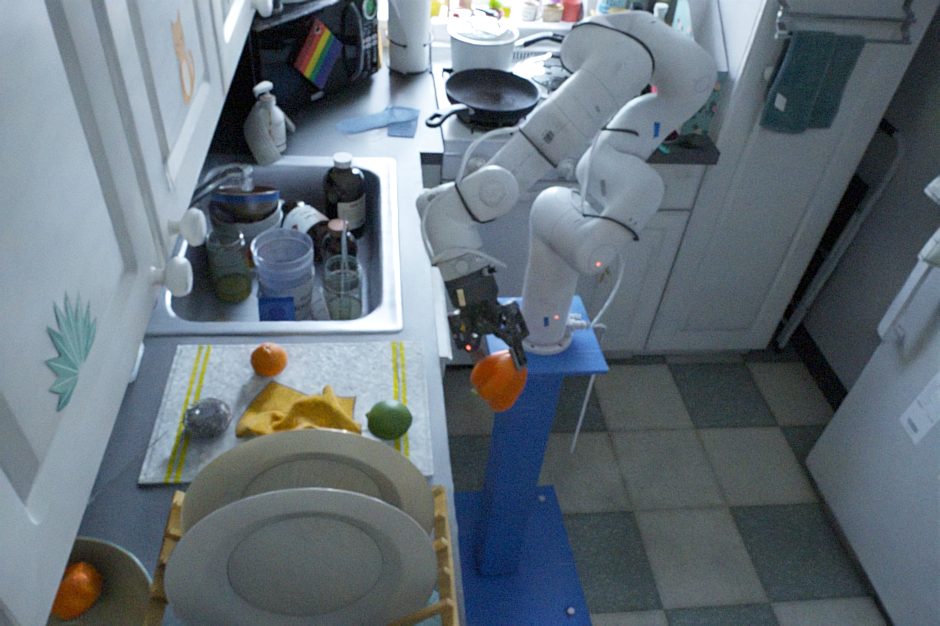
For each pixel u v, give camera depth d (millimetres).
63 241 466
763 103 1909
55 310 454
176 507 768
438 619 906
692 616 1905
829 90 1813
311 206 1772
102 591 877
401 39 2062
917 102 2126
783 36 1717
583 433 2346
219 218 1588
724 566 2024
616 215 1109
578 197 1197
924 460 1707
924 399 1704
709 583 1981
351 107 1959
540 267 1249
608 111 1017
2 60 391
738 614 1920
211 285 1555
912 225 2150
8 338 395
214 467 695
